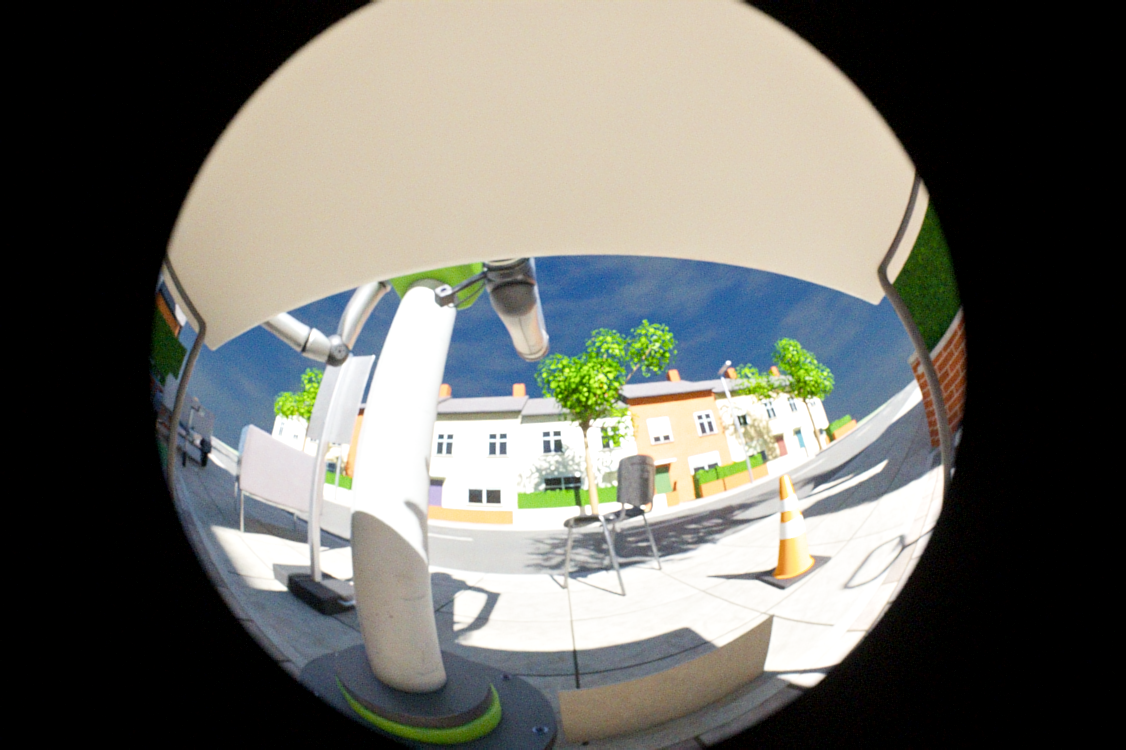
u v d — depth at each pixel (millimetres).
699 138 100
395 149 95
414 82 59
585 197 145
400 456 349
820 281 192
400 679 105
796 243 156
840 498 856
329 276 162
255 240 92
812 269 178
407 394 405
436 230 154
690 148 108
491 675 264
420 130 90
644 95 81
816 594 226
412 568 269
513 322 416
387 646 147
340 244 140
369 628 158
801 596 276
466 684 166
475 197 138
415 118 82
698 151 109
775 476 7155
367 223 134
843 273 170
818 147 64
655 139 107
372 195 117
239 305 135
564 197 145
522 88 79
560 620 706
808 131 58
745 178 117
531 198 144
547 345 680
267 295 148
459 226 155
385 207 128
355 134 74
